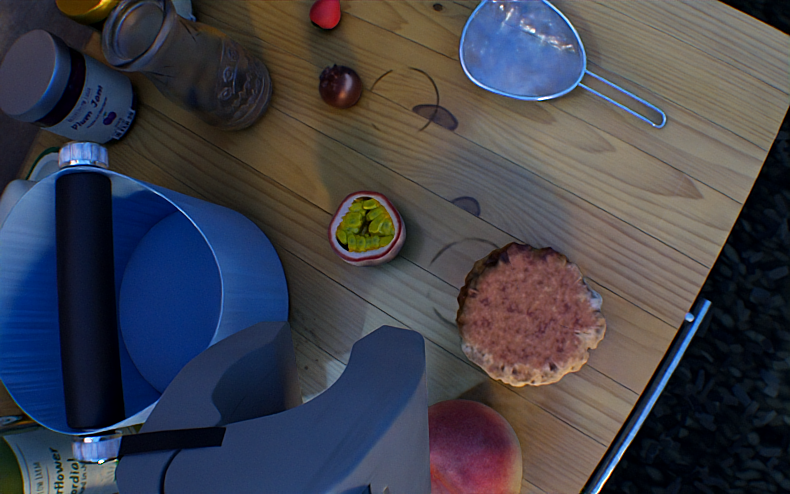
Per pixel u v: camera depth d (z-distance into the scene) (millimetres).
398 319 424
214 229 378
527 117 417
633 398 375
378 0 460
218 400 188
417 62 444
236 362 203
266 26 485
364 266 407
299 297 446
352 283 436
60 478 355
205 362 202
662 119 392
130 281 479
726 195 375
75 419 318
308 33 473
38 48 418
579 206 400
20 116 416
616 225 392
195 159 486
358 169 446
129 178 345
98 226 344
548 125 413
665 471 1157
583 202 400
